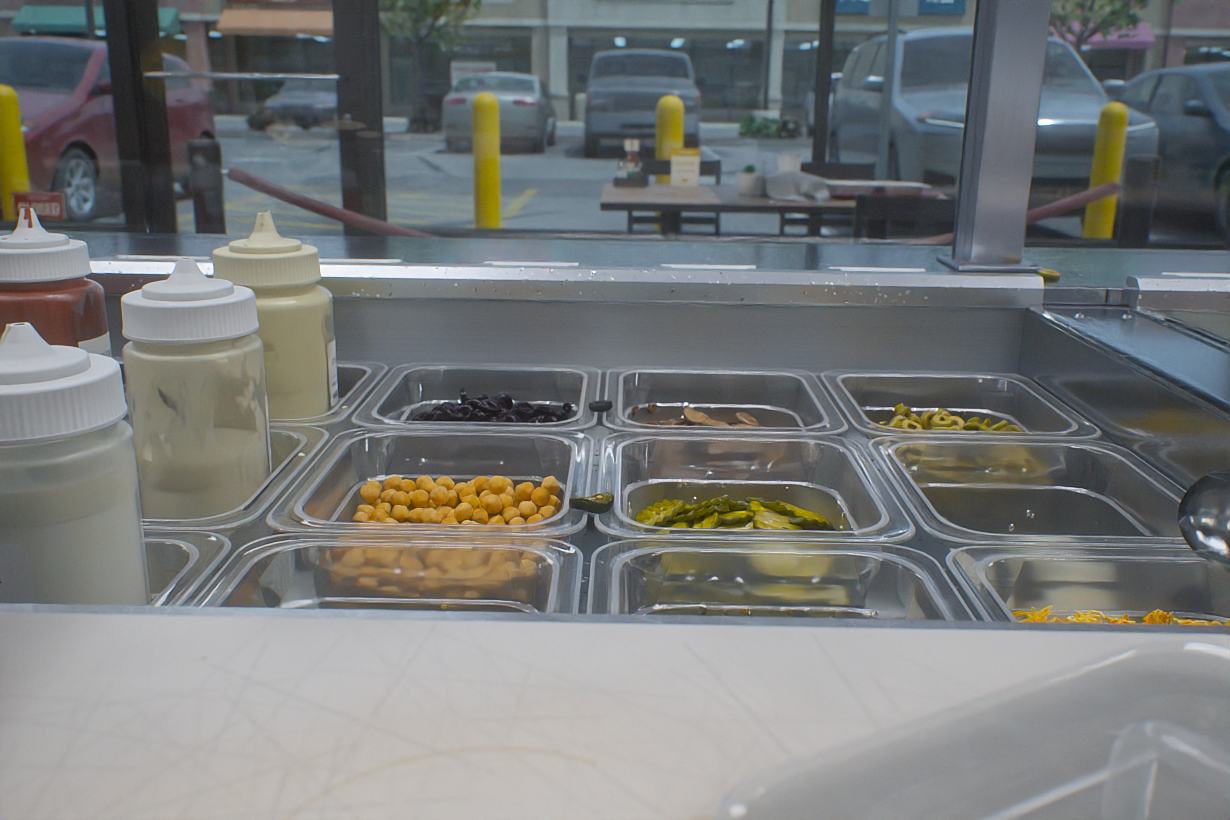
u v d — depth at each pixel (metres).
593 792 0.236
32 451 0.432
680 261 0.986
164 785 0.236
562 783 0.239
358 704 0.268
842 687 0.279
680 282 0.870
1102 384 0.732
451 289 0.874
